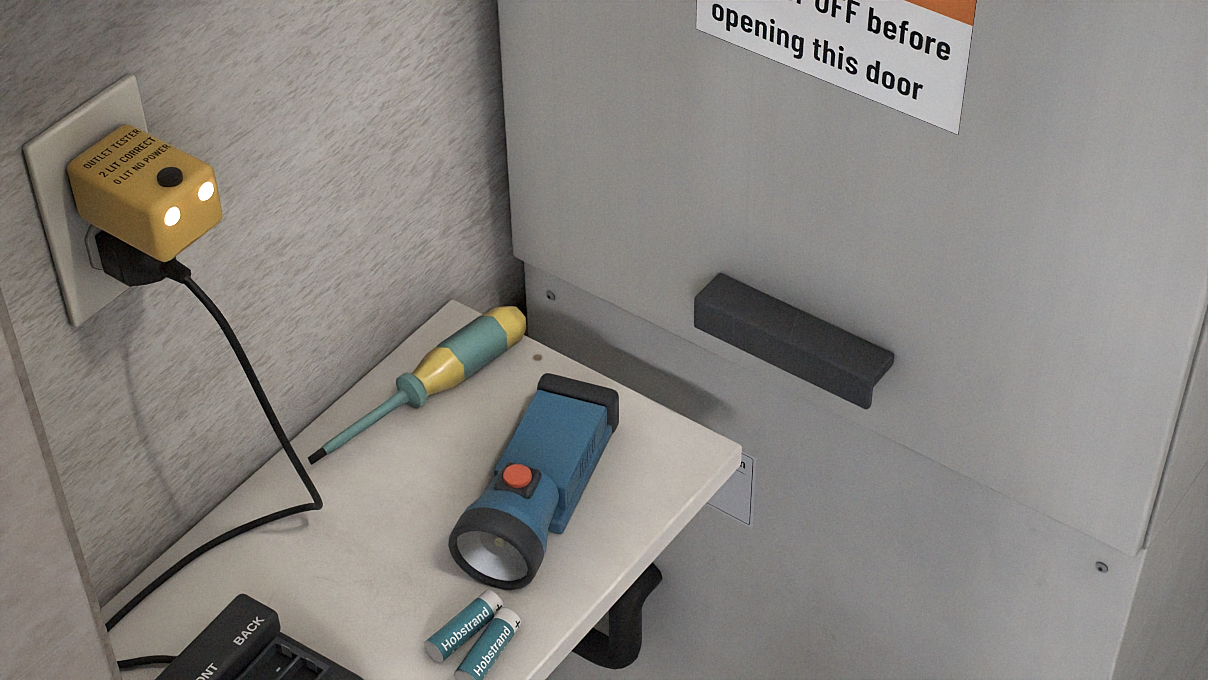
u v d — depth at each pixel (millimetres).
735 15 1039
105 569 1095
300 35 1045
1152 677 1338
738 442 1280
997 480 1129
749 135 1087
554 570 1117
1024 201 994
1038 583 1181
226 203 1052
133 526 1101
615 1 1089
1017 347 1057
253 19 1008
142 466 1085
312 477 1170
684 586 1420
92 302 986
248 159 1052
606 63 1123
